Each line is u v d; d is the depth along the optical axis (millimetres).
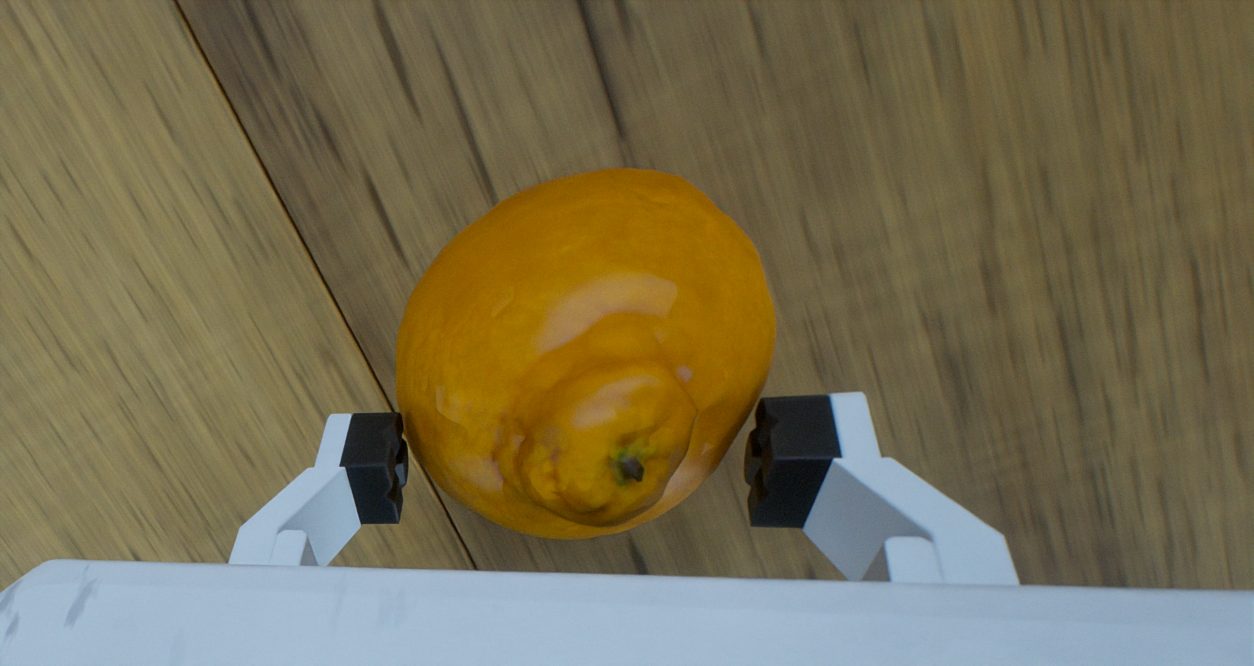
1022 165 150
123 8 175
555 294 125
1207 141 142
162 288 203
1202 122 141
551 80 161
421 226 181
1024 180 151
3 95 190
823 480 128
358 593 122
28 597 141
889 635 97
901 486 117
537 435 124
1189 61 138
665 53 155
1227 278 150
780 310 170
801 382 176
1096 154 146
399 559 223
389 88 169
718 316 123
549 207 133
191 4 171
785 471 128
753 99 155
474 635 113
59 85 186
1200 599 90
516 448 132
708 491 193
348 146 177
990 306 161
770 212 163
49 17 180
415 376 149
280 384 207
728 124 158
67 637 134
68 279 208
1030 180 150
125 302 207
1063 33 140
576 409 118
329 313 195
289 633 122
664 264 121
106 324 212
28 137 193
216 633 126
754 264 132
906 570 109
